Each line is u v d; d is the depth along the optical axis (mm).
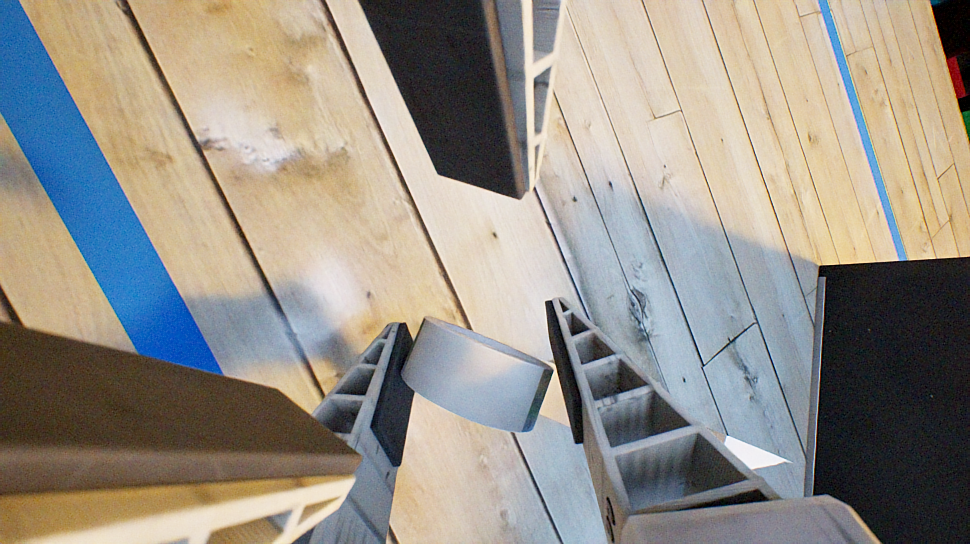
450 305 160
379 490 70
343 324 141
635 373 67
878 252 328
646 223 212
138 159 120
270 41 139
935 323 221
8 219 106
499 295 170
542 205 183
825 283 277
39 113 111
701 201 234
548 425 175
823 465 249
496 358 73
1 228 106
